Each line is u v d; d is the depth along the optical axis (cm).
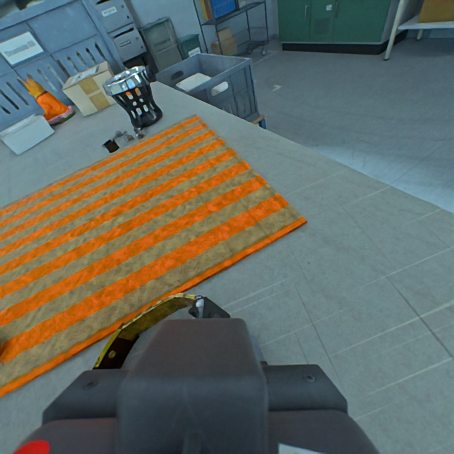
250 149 31.9
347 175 23.5
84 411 6.0
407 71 179.3
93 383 7.1
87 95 66.8
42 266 27.2
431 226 17.6
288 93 214.0
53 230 31.7
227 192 26.5
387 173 117.5
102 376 7.5
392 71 186.0
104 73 64.9
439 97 146.6
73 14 73.6
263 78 258.6
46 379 18.2
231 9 262.2
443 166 110.6
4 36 69.4
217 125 40.0
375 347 13.7
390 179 114.5
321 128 161.0
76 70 87.2
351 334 14.5
